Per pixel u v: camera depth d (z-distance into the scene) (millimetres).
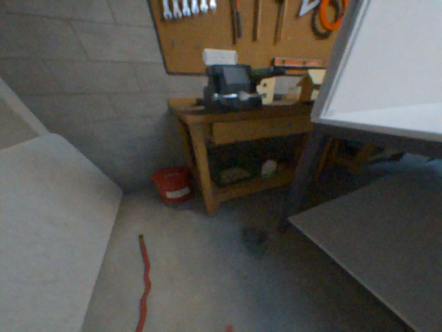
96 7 722
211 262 765
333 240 655
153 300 630
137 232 947
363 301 607
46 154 776
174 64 941
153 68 935
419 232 679
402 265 555
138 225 998
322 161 1309
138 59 885
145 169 1331
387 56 446
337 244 637
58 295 537
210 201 924
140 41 844
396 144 327
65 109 901
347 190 1282
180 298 633
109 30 779
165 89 1024
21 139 741
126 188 1376
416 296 471
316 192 1269
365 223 733
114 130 1061
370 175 1494
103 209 979
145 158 1269
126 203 1208
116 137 1092
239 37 939
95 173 1086
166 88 1023
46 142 813
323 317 568
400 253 595
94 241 792
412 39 445
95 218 877
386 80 510
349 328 540
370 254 595
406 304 454
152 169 1356
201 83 1082
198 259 781
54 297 524
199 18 857
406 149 315
